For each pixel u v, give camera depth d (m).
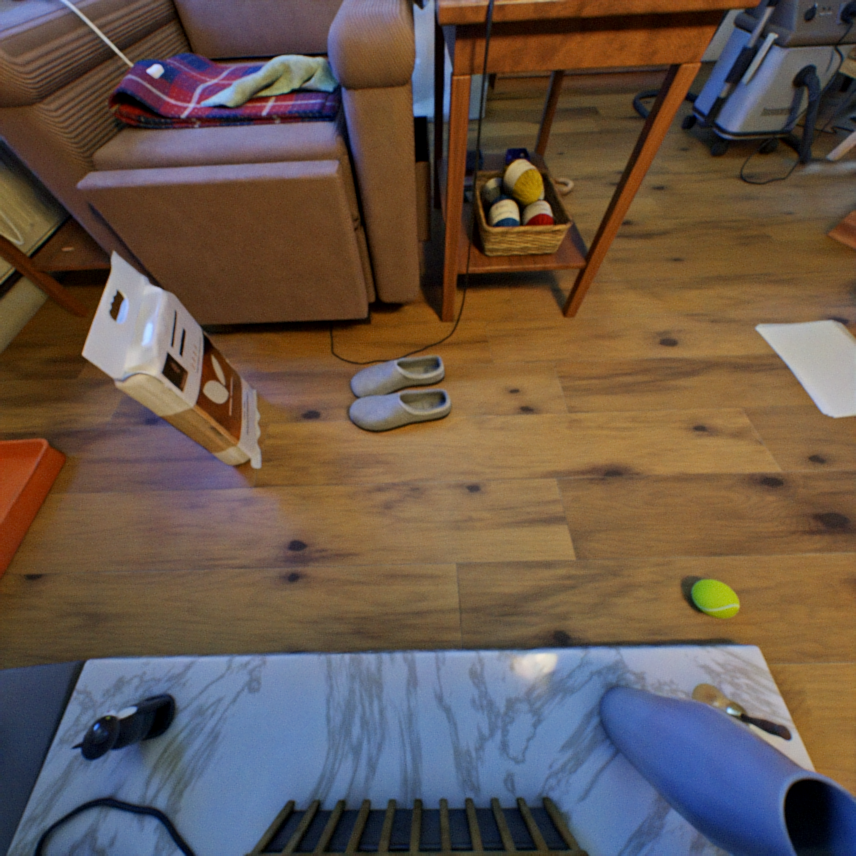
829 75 1.268
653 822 0.441
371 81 0.513
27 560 0.692
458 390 0.883
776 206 1.292
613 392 0.863
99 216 0.683
